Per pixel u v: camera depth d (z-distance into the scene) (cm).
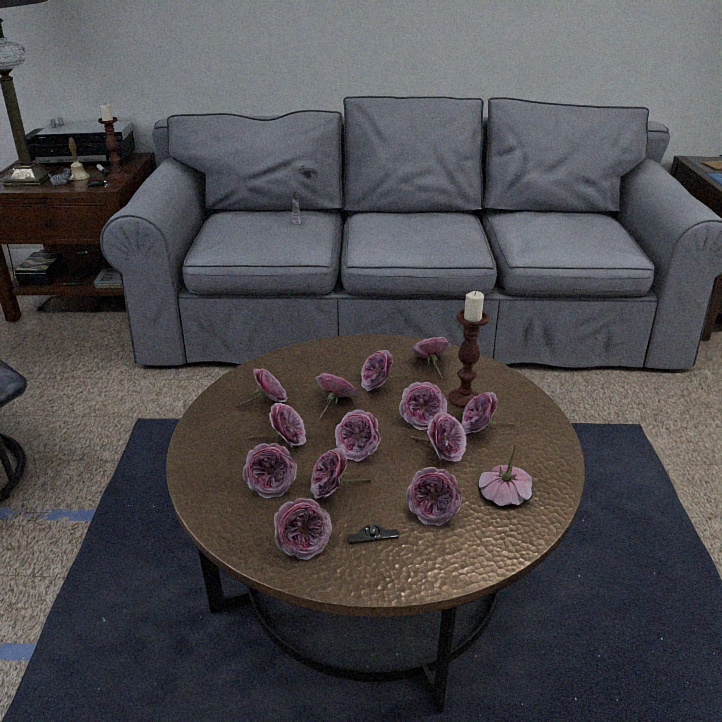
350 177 267.9
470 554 124.6
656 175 264.1
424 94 289.3
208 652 155.3
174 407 236.2
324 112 268.0
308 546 123.7
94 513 193.1
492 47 278.8
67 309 296.5
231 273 234.6
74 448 217.3
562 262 235.1
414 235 250.8
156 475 206.0
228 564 122.5
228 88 288.5
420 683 149.1
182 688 147.6
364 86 287.8
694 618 162.6
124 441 220.5
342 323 245.8
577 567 176.5
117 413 233.1
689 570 175.1
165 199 244.6
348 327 246.4
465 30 275.4
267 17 273.4
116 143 262.6
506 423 156.3
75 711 142.4
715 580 172.2
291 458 137.6
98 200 258.0
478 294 150.7
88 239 266.7
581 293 238.5
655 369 257.1
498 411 161.5
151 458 212.6
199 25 275.1
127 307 242.7
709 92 286.6
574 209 264.0
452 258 235.5
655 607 165.5
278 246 240.6
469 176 263.7
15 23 274.2
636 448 217.0
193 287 238.3
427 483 131.3
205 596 168.6
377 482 140.9
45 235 265.7
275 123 264.7
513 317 243.8
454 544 126.7
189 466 144.8
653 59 280.0
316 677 150.2
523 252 240.6
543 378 251.8
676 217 233.8
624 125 265.0
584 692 146.8
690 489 201.7
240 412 161.0
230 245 241.7
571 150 257.7
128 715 142.0
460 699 145.8
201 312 244.0
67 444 218.9
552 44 277.7
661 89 286.5
